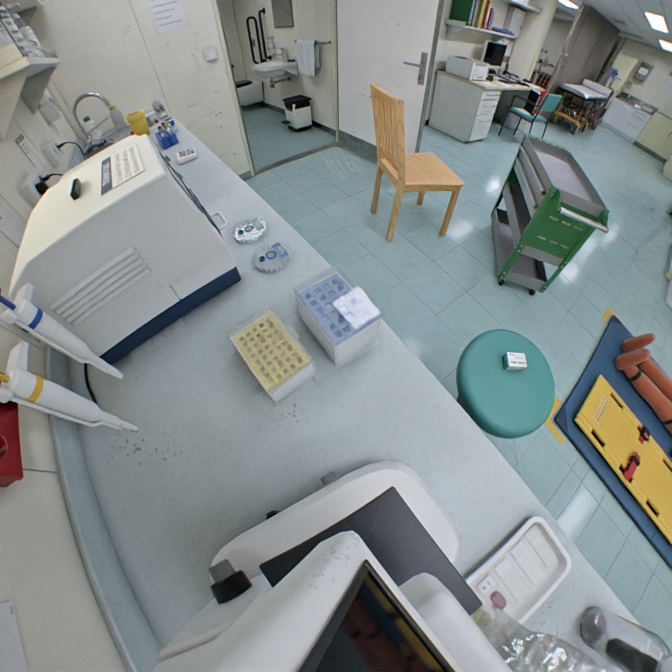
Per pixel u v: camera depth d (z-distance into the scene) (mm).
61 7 628
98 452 363
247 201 663
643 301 1584
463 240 1837
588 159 2947
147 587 264
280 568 171
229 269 478
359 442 385
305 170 2311
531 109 2440
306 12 1707
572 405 1205
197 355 455
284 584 53
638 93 3441
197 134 1688
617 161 3128
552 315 1525
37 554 183
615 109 3859
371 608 55
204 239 397
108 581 235
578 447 1096
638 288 1653
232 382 431
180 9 949
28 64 325
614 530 868
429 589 83
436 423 394
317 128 2846
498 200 1733
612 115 3995
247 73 3201
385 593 64
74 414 203
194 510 332
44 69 546
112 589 231
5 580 135
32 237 250
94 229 264
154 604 252
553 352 1398
